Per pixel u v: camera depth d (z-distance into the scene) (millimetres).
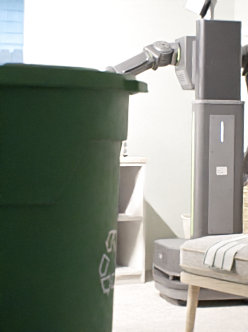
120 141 1958
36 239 1759
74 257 1818
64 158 1765
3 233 1732
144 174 4373
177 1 4898
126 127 1966
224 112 3806
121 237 4550
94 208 1858
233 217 3834
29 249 1754
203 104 3784
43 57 4536
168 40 4876
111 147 1911
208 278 2877
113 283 1988
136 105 4783
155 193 4868
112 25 4685
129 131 4766
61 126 1755
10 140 1709
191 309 2979
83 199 1827
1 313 1742
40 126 1730
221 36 3805
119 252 4568
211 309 3744
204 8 3965
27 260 1753
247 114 5020
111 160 1916
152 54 3896
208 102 3786
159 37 4844
